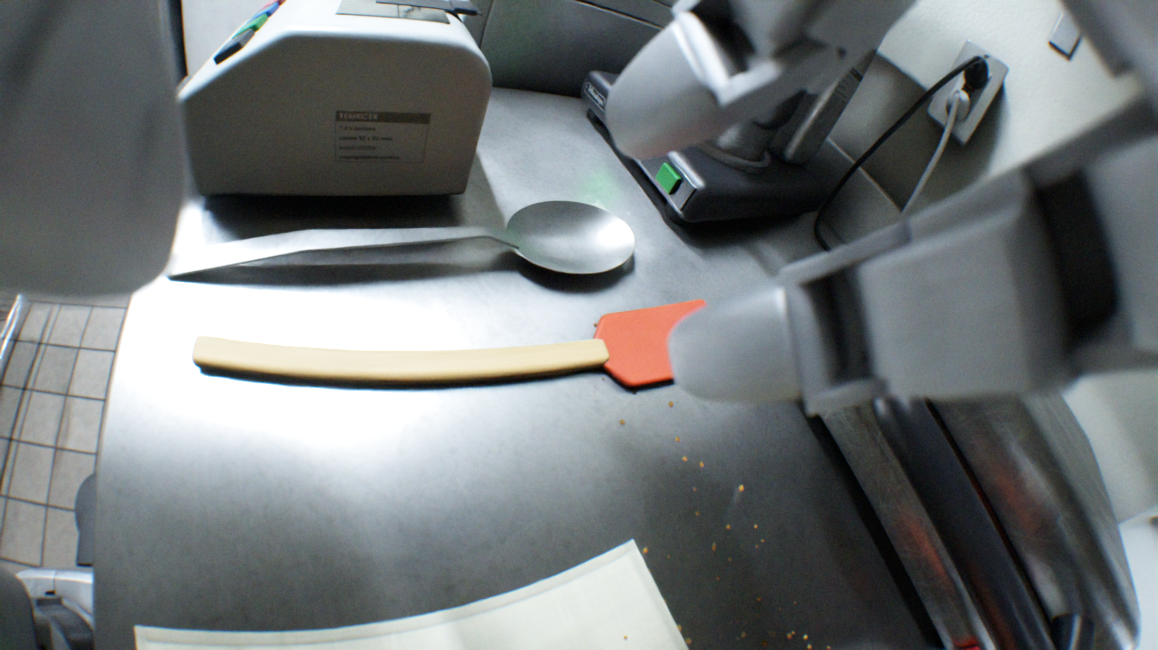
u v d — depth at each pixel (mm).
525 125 343
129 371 83
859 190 380
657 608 84
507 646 66
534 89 445
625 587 91
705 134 78
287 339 133
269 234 169
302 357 123
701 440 155
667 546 108
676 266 256
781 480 140
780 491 134
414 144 191
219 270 140
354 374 128
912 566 73
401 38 152
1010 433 59
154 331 102
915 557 74
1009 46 184
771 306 53
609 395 166
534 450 135
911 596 68
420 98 175
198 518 62
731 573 98
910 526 86
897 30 322
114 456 57
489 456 128
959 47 246
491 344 170
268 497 82
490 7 359
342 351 133
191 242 142
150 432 73
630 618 80
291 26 130
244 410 102
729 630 75
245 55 125
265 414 105
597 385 169
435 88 175
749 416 172
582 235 248
